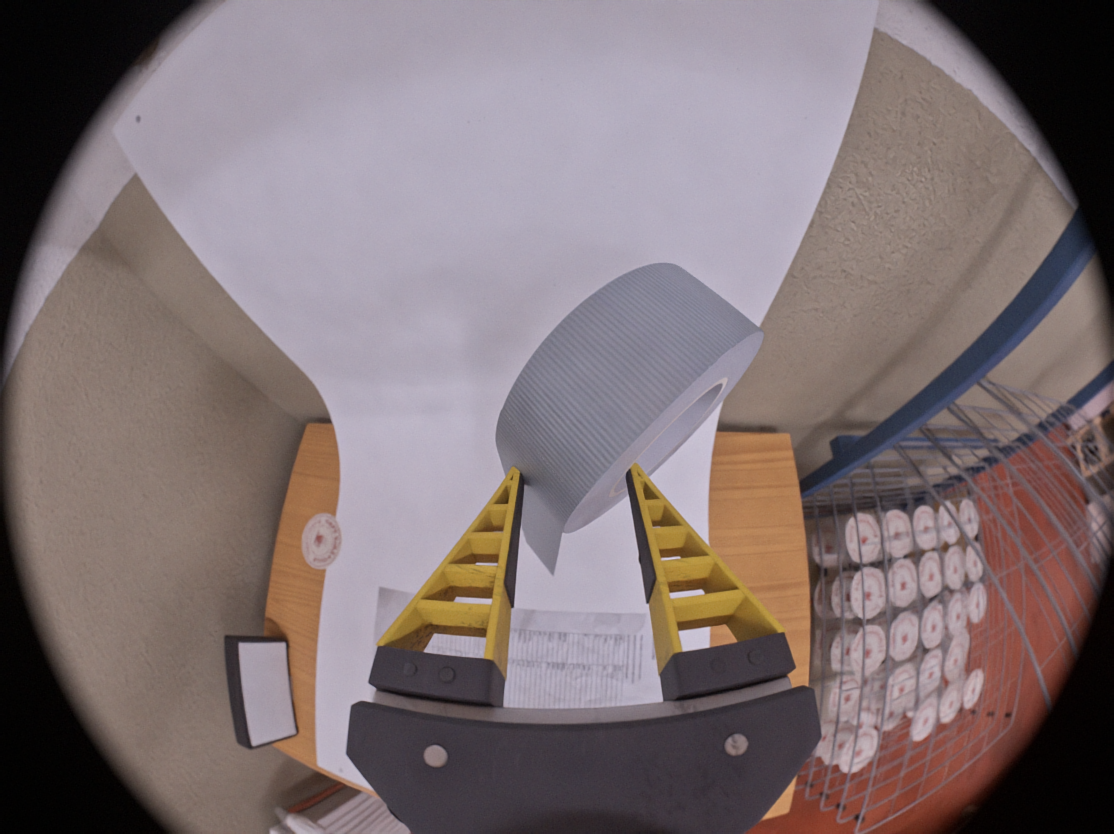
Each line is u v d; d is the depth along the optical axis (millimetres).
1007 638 636
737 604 98
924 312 260
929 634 376
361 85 128
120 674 135
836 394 438
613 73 134
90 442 174
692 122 156
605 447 118
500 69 133
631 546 465
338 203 209
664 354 114
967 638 376
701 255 252
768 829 605
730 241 234
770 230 217
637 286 126
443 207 224
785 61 102
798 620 394
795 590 414
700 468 475
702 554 115
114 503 210
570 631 421
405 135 168
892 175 150
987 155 79
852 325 310
